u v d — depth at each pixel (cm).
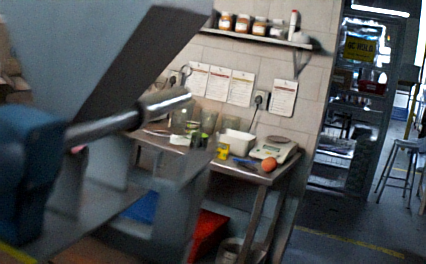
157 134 241.2
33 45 57.9
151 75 70.0
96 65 53.9
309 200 372.0
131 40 52.8
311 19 243.6
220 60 274.3
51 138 50.2
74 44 55.0
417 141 545.5
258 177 189.7
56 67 56.6
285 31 252.2
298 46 223.6
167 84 288.9
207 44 280.4
